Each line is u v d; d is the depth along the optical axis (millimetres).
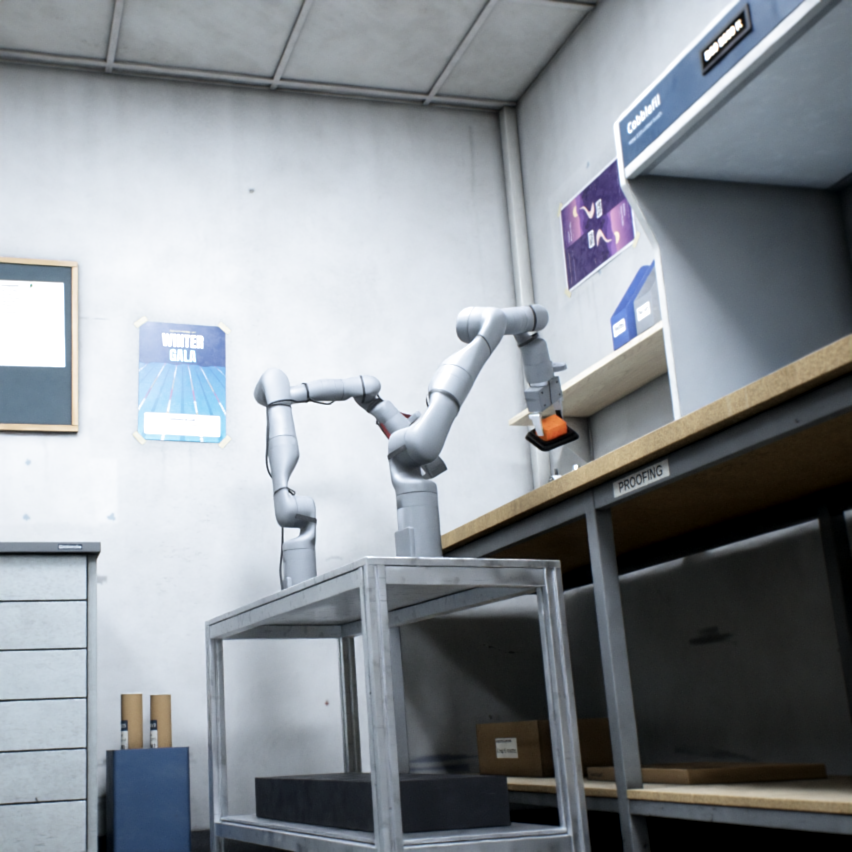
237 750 3611
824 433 2058
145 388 3822
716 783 2378
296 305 4034
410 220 4231
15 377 3713
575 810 2245
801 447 2155
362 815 2373
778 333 2443
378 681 2164
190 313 3929
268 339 3976
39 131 3954
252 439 3873
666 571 3363
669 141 2296
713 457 2018
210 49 3982
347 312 4076
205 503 3779
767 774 2405
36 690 2799
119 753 3241
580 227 3890
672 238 2436
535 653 3937
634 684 3522
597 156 3795
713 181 2498
